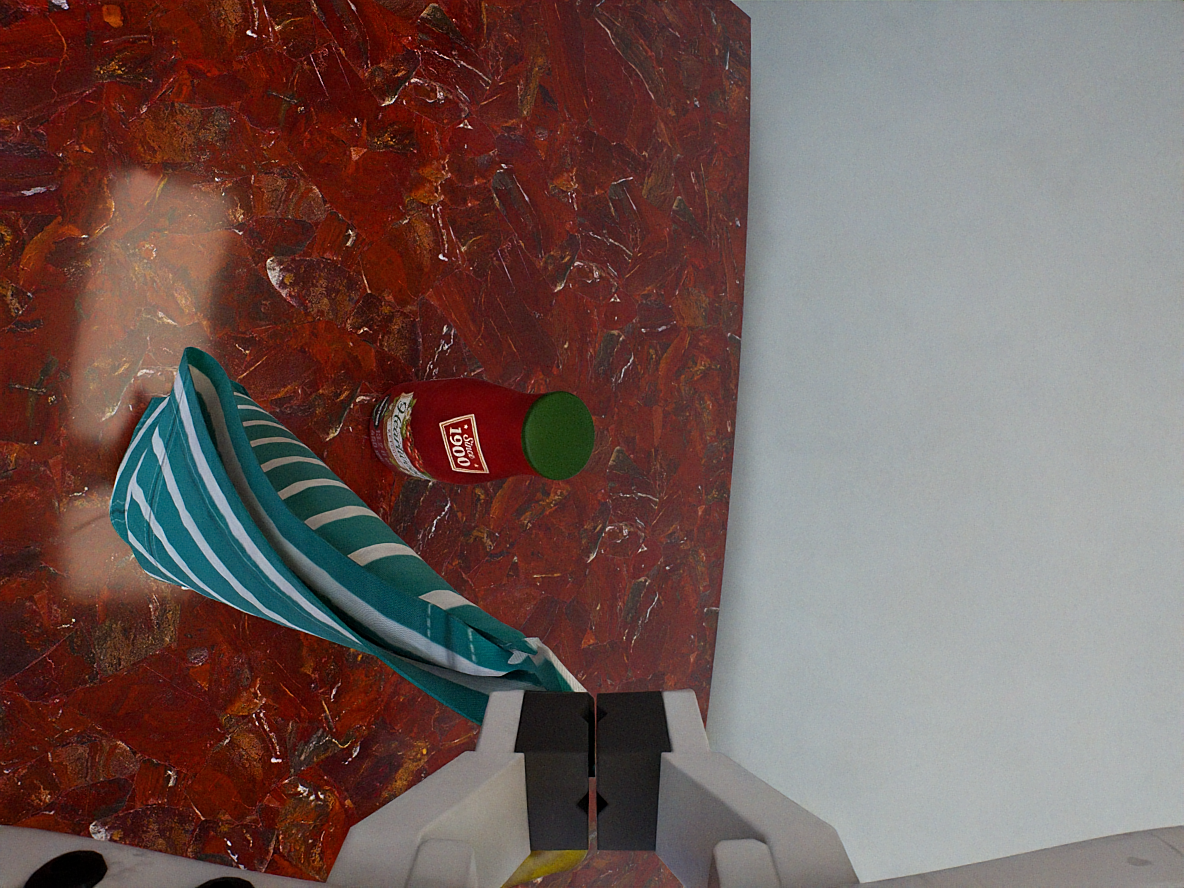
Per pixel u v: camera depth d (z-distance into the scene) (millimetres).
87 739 364
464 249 566
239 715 444
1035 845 764
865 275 1092
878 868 944
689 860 73
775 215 1245
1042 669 809
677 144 755
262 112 432
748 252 1290
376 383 517
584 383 671
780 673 1148
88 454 369
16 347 332
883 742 982
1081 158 804
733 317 843
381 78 495
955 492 946
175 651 412
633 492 729
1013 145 888
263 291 449
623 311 704
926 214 1007
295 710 476
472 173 565
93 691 369
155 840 392
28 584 341
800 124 1209
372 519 182
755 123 1295
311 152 463
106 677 376
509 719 83
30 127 322
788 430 1190
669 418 764
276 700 466
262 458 229
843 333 1119
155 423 299
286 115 445
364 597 129
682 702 87
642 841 80
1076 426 810
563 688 94
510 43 581
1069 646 784
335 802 498
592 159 663
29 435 341
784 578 1166
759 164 1282
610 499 705
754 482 1236
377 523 179
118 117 359
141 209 380
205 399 242
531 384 625
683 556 795
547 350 636
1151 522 717
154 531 237
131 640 390
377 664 526
